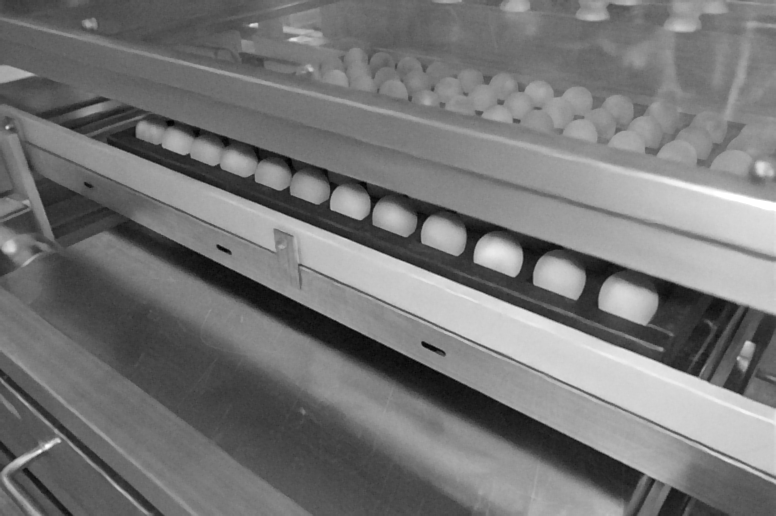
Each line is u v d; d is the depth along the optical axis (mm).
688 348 657
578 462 540
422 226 653
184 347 684
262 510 435
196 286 781
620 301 504
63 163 946
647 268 356
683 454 469
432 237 603
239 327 710
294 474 539
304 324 711
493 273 562
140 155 839
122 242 878
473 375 577
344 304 654
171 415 513
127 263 831
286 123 496
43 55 704
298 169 781
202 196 747
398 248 604
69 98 2010
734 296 331
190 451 481
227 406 608
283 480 534
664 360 481
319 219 659
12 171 1038
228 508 437
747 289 325
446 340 579
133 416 513
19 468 616
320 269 662
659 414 473
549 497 512
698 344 662
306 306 740
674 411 463
